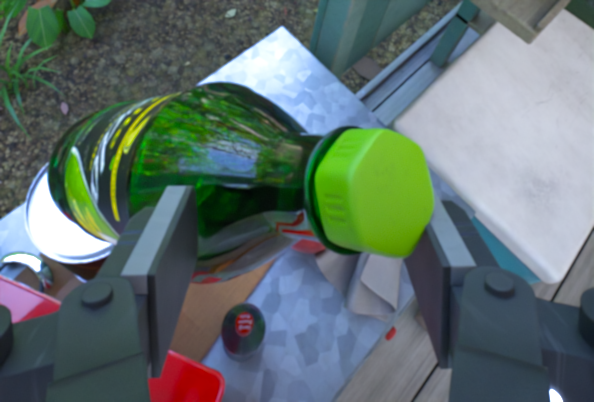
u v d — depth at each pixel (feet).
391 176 0.340
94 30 6.178
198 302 1.741
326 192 0.336
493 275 0.286
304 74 2.400
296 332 1.733
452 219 0.381
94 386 0.204
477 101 3.187
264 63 2.411
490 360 0.215
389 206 0.332
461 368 0.211
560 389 0.259
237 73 2.357
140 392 0.201
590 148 3.072
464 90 3.228
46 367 0.253
